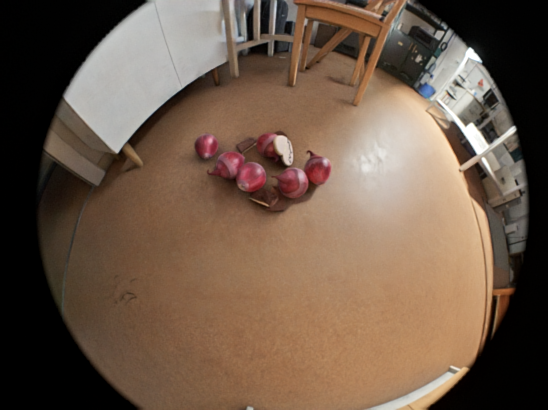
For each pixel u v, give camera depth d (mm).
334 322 260
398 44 858
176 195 337
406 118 685
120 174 343
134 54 119
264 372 200
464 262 331
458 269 318
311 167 332
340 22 249
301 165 404
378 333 246
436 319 245
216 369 189
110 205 297
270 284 285
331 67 887
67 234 204
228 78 625
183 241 297
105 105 132
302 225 340
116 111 171
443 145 685
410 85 1344
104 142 177
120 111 183
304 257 313
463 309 244
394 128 579
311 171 335
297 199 363
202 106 495
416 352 205
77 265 184
